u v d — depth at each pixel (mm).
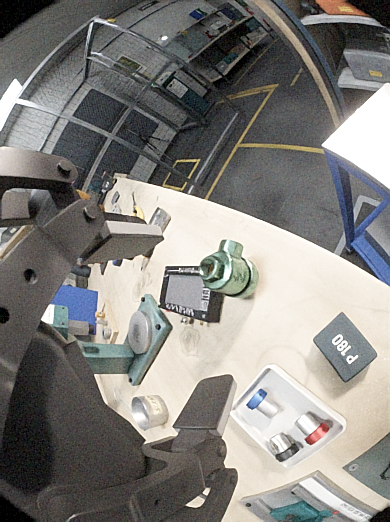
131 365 400
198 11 1014
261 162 1414
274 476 128
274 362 200
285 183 1211
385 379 100
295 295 205
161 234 85
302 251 210
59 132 1812
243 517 98
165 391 325
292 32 256
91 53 857
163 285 355
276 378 189
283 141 1277
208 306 261
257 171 1428
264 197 1328
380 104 160
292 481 107
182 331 330
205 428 55
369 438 79
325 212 964
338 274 172
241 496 133
